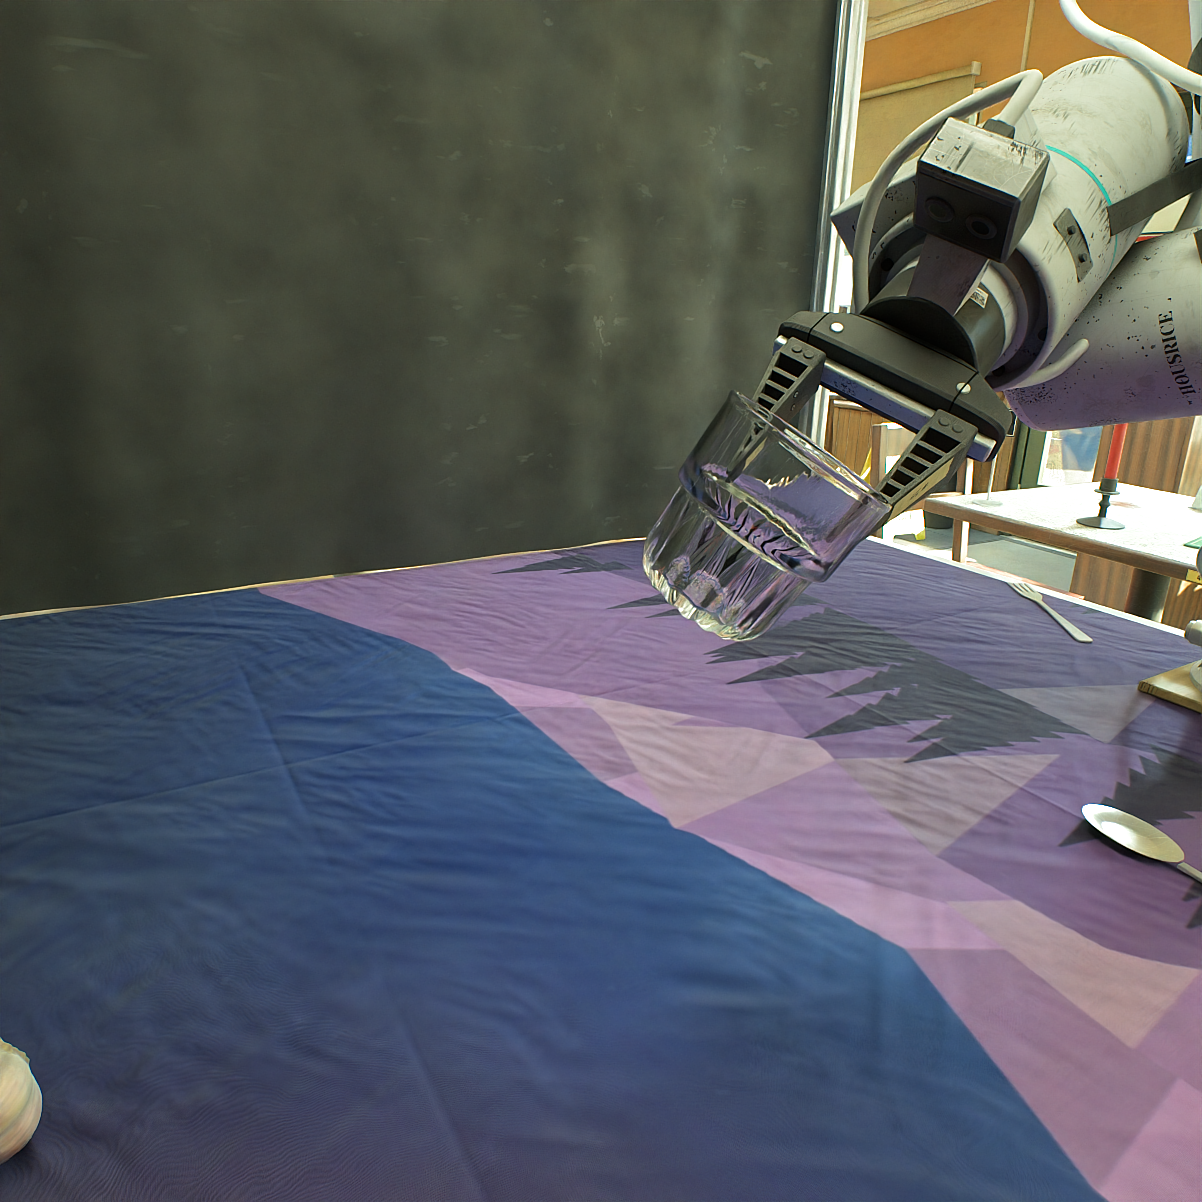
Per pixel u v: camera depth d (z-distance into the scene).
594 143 1.000
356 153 0.876
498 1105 0.334
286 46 0.819
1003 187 0.305
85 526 0.846
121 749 0.593
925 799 0.562
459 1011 0.380
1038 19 4.165
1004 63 4.355
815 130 1.154
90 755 0.583
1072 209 0.380
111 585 0.872
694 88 1.046
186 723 0.633
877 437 2.225
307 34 0.825
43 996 0.378
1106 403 0.472
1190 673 0.749
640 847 0.503
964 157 0.311
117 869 0.466
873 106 5.073
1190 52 3.612
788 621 0.888
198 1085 0.338
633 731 0.643
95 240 0.780
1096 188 0.390
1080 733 0.660
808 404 1.268
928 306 0.364
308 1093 0.336
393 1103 0.334
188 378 0.856
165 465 0.867
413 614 0.875
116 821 0.510
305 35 0.825
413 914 0.441
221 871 0.468
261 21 0.802
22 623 0.818
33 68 0.722
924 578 1.053
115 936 0.416
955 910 0.455
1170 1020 0.383
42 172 0.747
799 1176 0.309
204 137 0.805
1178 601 3.013
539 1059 0.356
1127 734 0.660
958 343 0.367
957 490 2.444
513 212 0.980
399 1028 0.369
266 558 0.952
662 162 1.055
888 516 0.344
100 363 0.810
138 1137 0.314
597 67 0.975
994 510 1.814
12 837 0.490
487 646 0.798
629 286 1.086
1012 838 0.521
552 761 0.597
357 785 0.559
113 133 0.764
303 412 0.928
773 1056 0.361
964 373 0.364
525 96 0.949
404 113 0.884
